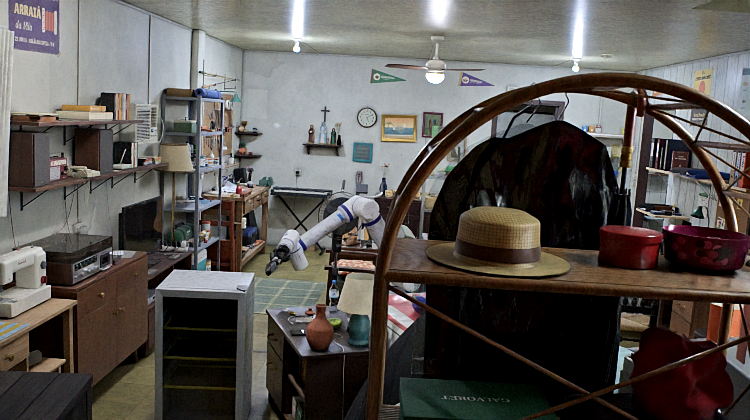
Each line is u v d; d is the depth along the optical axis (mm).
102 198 4984
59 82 4246
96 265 4000
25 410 2093
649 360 1375
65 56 4297
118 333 4275
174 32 6259
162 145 5787
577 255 1466
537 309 1593
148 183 5875
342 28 6082
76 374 2387
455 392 1426
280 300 6549
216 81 7733
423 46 7234
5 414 2044
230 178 8203
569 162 1578
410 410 1326
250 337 3969
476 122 1164
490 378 1603
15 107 3777
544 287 1198
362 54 8648
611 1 3978
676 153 6578
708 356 1330
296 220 9111
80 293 3724
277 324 3926
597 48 6401
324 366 3508
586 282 1221
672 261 1383
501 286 1203
